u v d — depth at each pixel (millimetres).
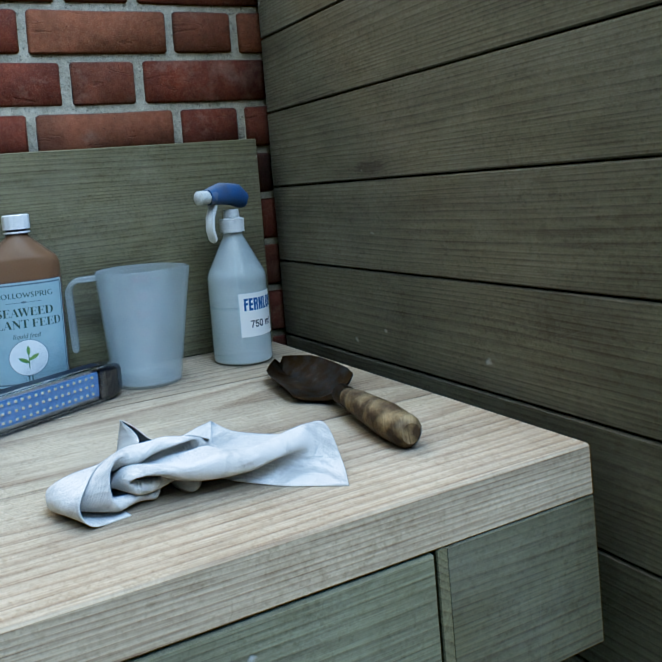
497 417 678
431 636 530
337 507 522
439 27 766
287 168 1086
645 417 592
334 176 973
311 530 491
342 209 963
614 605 636
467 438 632
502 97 698
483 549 551
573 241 640
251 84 1131
